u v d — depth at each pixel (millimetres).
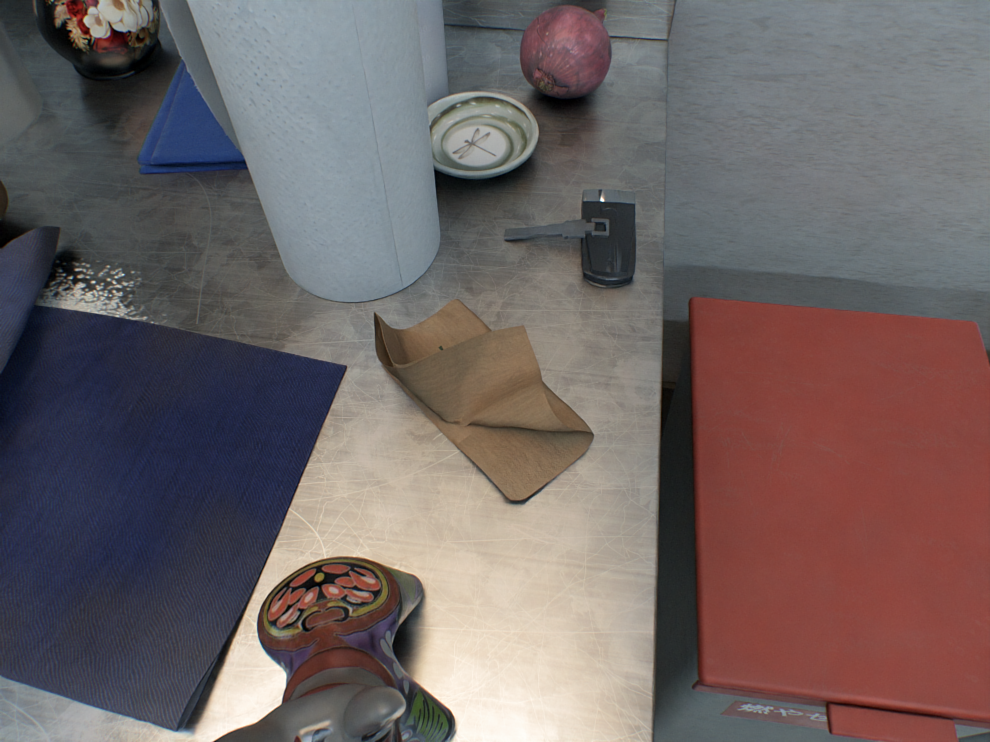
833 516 717
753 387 799
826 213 881
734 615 667
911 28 690
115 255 541
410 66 405
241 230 553
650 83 642
